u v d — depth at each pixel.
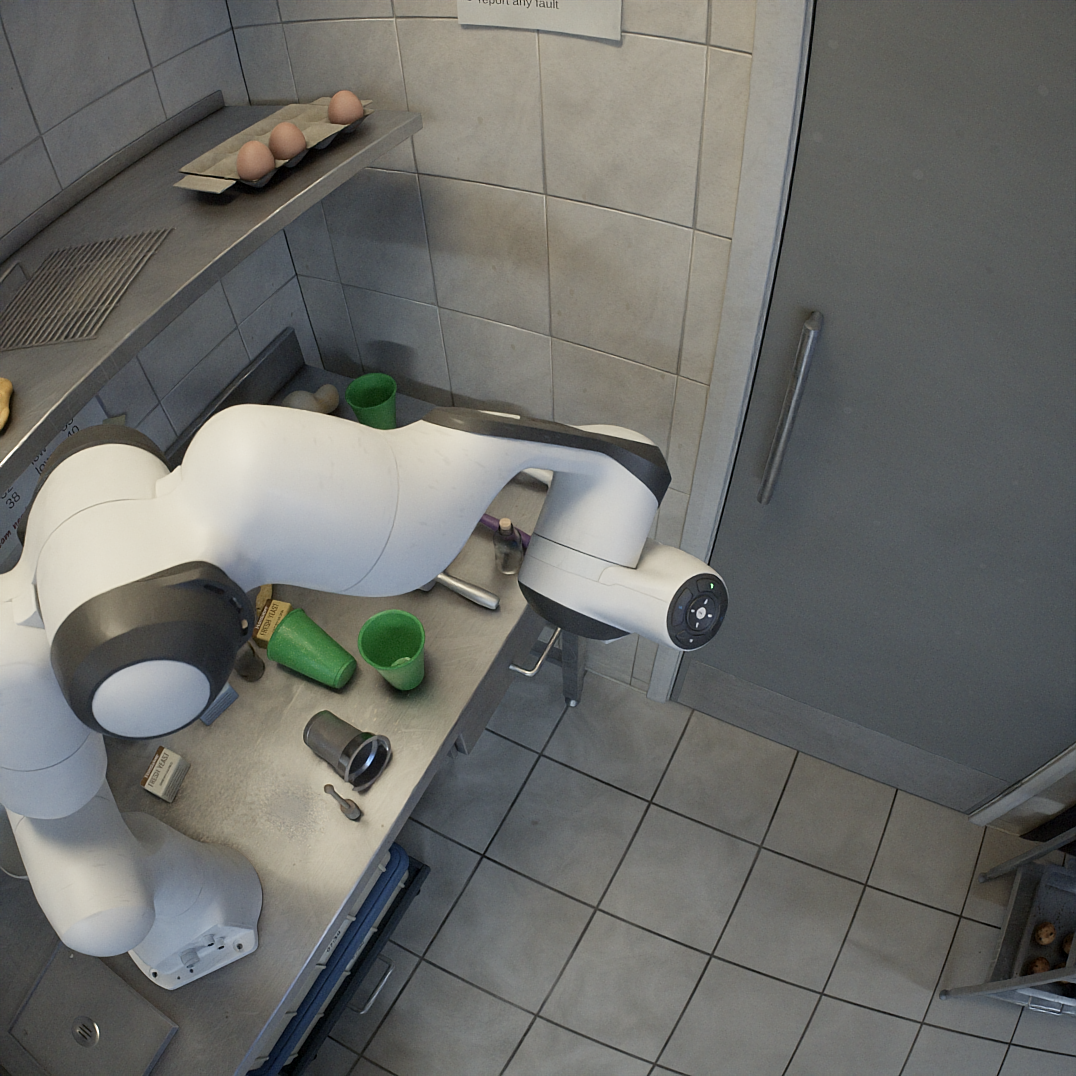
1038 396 0.766
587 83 0.764
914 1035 1.314
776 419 1.041
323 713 0.923
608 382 1.152
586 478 0.623
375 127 0.811
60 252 0.711
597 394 1.184
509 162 0.909
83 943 0.468
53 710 0.397
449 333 1.236
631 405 1.166
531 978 1.515
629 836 1.708
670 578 0.627
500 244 1.033
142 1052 0.684
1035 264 0.647
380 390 1.229
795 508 1.159
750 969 1.485
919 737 1.472
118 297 0.627
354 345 1.385
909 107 0.599
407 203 1.046
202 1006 0.738
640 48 0.697
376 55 0.845
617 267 0.971
